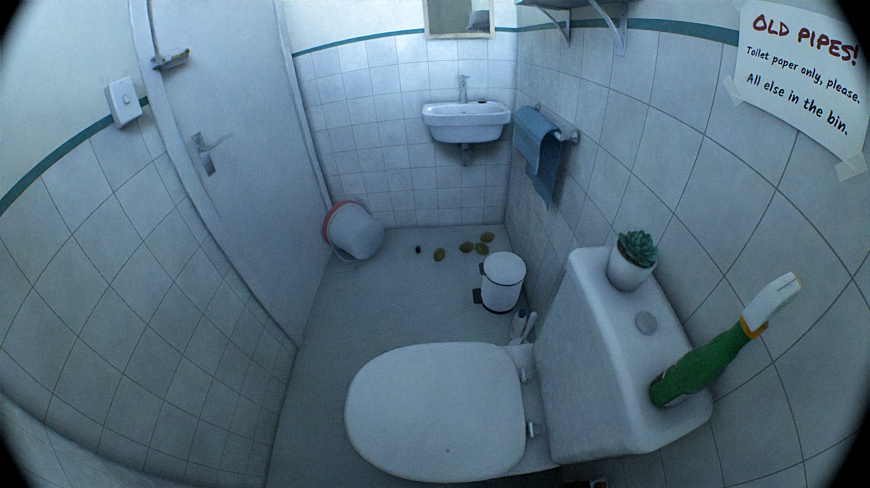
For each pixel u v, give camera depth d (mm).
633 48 338
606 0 331
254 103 850
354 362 1105
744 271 180
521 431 484
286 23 942
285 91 1068
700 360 163
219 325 669
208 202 644
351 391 593
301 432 837
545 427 514
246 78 769
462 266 1522
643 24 281
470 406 546
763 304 93
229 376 661
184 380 469
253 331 843
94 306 239
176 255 522
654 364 260
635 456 328
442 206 1708
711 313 238
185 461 350
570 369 423
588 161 629
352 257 1648
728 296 207
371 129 1372
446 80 1192
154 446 277
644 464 291
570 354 430
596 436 287
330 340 1197
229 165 752
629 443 203
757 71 100
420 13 964
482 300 1276
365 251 1542
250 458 617
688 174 286
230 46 631
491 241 1629
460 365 633
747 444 92
